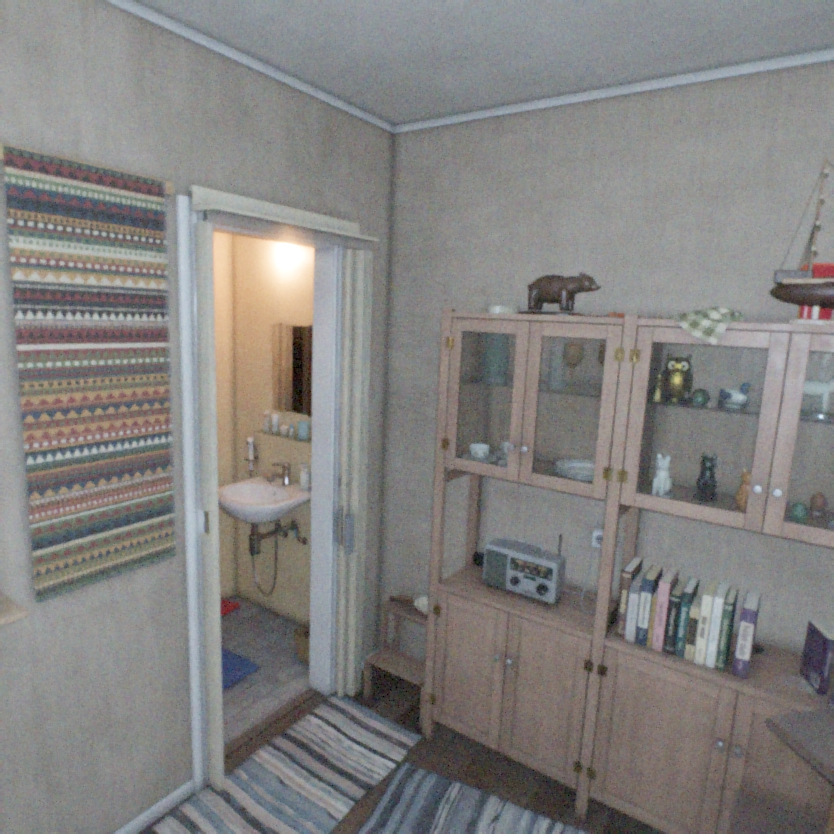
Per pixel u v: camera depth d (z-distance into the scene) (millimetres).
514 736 2201
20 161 1409
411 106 2315
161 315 1762
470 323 2096
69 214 1515
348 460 2471
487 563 2284
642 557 2175
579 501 2288
